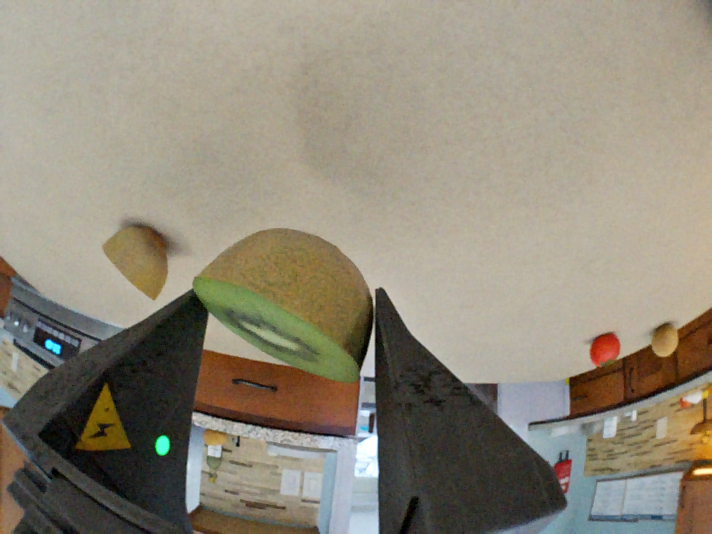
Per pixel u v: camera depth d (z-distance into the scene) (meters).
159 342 0.074
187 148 0.127
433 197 0.146
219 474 1.026
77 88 0.082
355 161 0.131
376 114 0.108
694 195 0.084
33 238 0.225
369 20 0.074
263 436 0.625
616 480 0.862
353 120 0.112
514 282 0.214
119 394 0.055
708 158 0.057
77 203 0.166
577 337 0.334
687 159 0.069
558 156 0.108
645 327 0.301
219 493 0.981
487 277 0.211
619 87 0.064
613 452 1.021
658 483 0.508
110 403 0.051
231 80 0.096
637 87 0.059
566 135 0.097
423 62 0.085
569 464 1.194
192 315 0.092
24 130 0.091
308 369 0.103
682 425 0.551
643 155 0.086
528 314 0.268
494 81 0.086
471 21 0.067
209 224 0.184
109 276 0.291
